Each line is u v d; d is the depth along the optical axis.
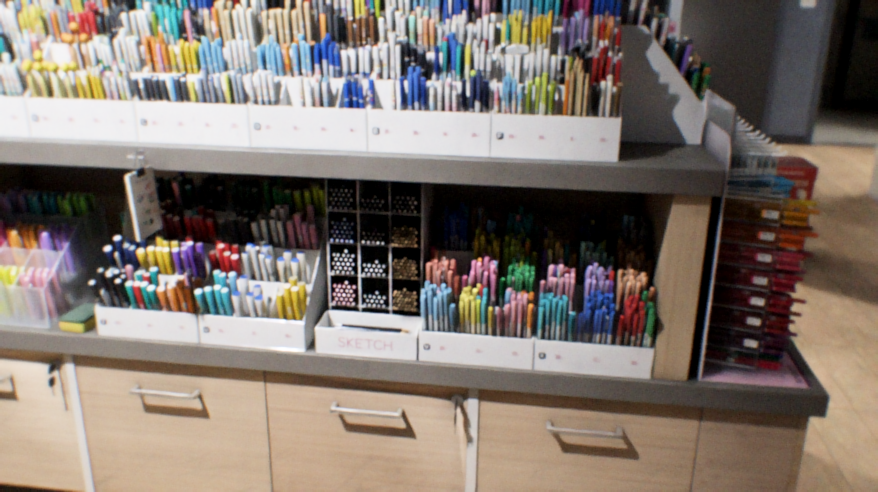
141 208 1.527
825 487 2.151
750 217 1.491
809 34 6.601
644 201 1.864
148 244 1.815
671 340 1.545
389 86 1.539
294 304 1.644
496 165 1.468
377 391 1.695
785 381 1.565
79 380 1.809
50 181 2.178
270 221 1.735
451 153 1.510
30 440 1.890
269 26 1.630
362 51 1.521
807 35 6.606
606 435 1.609
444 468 1.734
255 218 1.794
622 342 1.587
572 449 1.668
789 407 1.538
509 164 1.464
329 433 1.750
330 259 1.719
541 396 1.638
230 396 1.759
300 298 1.684
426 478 1.750
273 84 1.514
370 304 1.717
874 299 3.467
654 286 1.621
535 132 1.472
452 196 2.013
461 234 1.758
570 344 1.578
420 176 1.498
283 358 1.679
